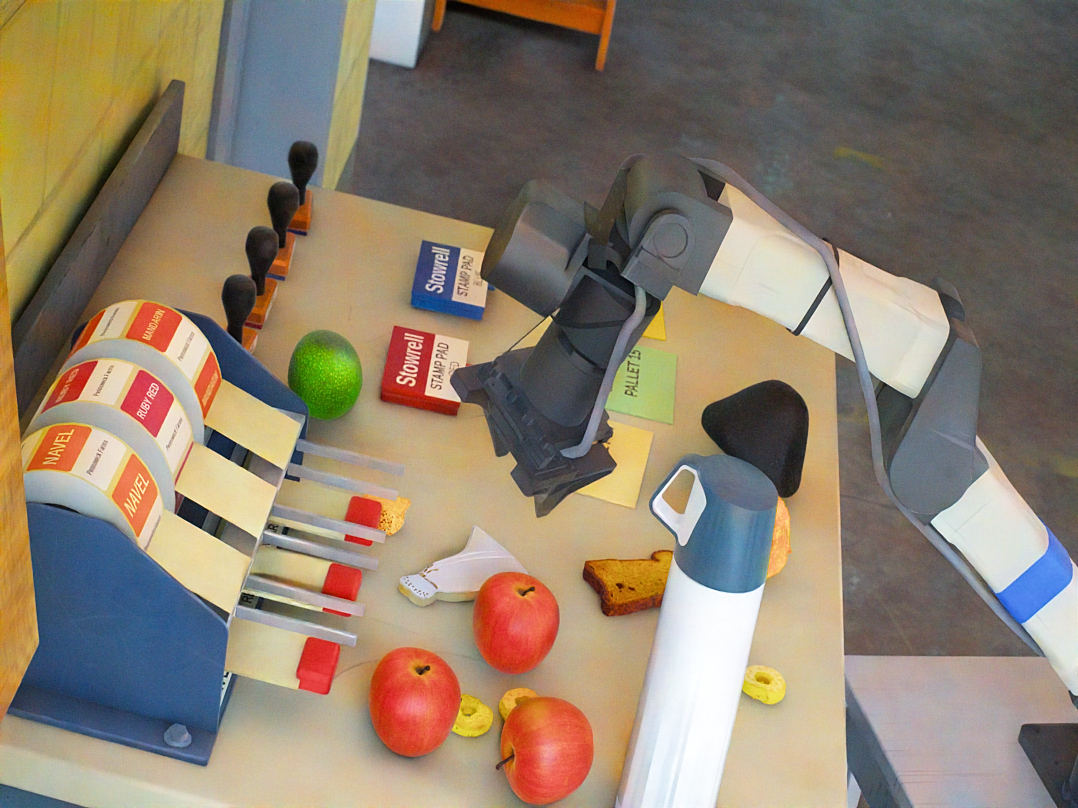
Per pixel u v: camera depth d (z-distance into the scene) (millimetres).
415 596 1786
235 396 1790
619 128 5228
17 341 1848
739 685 1554
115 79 2133
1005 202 5345
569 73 5450
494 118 5129
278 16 3668
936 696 1942
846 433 4231
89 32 1989
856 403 4338
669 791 1569
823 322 1628
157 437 1650
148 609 1559
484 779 1625
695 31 5876
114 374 1674
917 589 3823
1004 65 6178
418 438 1999
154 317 1758
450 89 5219
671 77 5566
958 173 5435
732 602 1512
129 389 1664
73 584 1557
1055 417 4462
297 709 1648
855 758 1917
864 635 3673
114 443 1604
